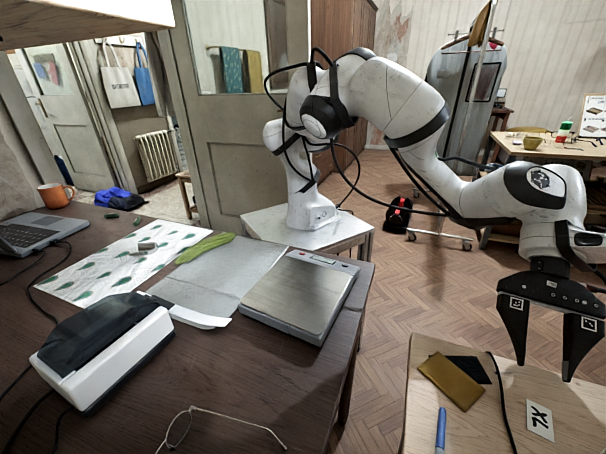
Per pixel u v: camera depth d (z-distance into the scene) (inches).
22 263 31.10
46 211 43.97
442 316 58.78
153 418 16.26
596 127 76.38
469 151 92.11
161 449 14.87
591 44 133.22
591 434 14.88
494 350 51.22
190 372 18.77
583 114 77.49
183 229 37.03
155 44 77.32
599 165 147.19
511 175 18.30
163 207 115.16
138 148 124.02
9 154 42.45
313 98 21.60
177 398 17.25
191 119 73.64
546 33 137.49
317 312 21.20
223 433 15.46
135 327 18.58
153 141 128.49
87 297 25.71
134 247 33.32
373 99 18.97
